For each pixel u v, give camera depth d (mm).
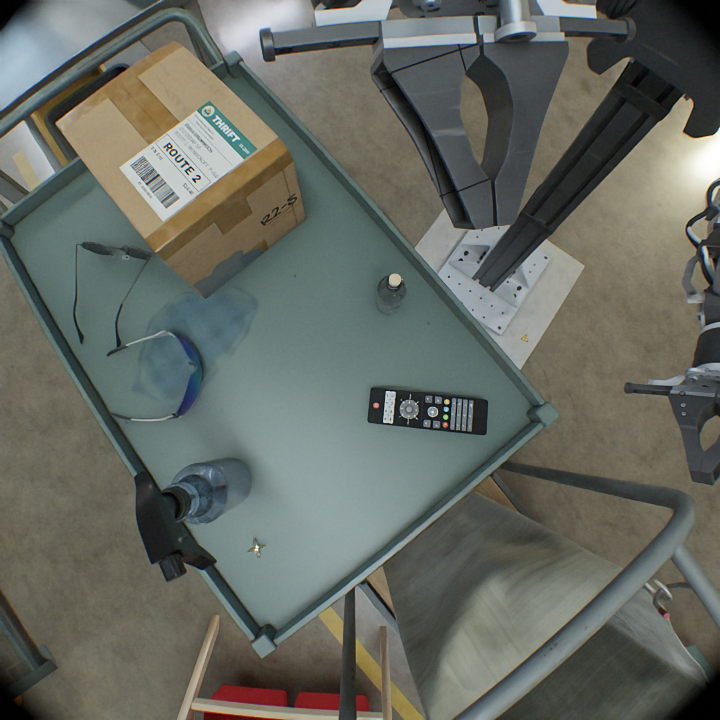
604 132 456
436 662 602
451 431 576
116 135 490
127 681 1240
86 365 610
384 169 1561
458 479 582
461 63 164
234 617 523
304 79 1638
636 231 1522
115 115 496
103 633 1269
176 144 488
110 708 1220
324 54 1662
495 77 174
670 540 426
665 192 1555
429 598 871
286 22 1697
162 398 601
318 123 1598
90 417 1397
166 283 632
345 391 603
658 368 1428
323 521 572
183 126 492
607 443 1383
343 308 625
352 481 581
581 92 1636
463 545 982
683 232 1524
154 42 1684
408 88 164
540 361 1433
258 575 559
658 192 1554
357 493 578
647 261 1501
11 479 1356
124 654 1257
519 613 620
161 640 1268
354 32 161
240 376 607
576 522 1337
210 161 482
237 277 634
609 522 1336
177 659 1258
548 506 1347
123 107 498
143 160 484
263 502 576
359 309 625
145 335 617
